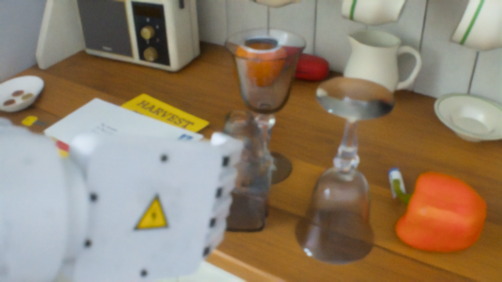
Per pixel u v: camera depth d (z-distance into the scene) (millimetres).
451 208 380
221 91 712
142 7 711
